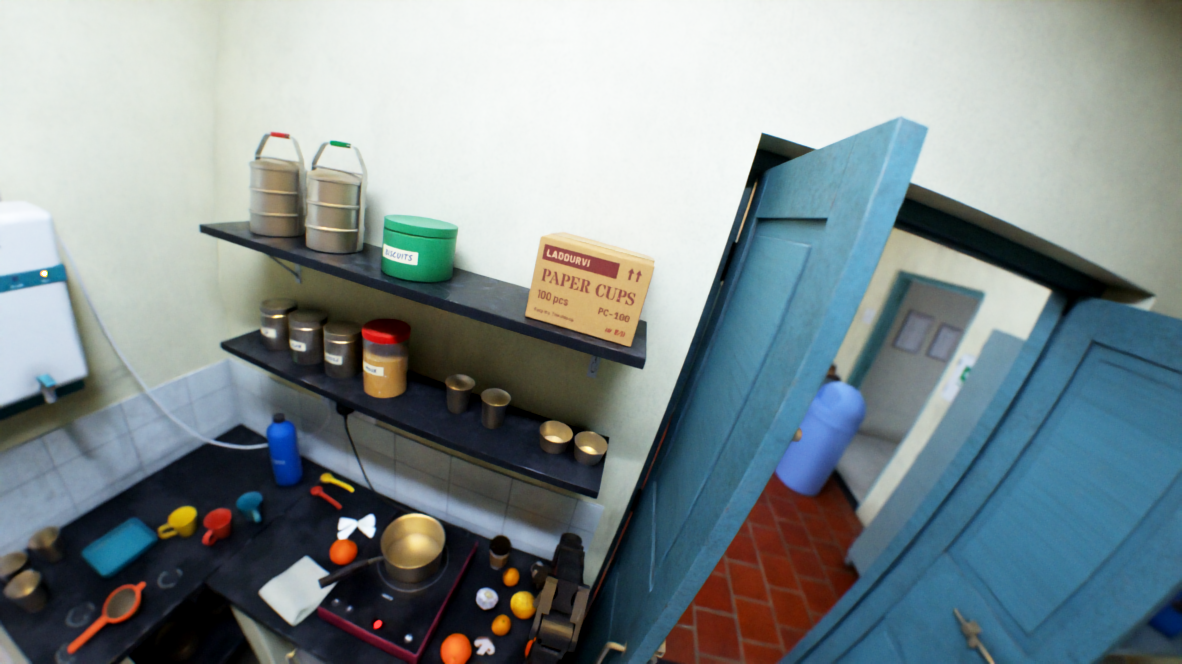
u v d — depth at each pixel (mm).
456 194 784
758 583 2010
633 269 574
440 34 683
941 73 531
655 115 663
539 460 758
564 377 871
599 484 732
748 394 524
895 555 1049
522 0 636
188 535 772
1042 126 509
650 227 730
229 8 737
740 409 534
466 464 1008
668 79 638
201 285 957
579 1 620
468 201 784
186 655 754
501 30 661
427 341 916
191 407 994
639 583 740
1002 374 1517
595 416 887
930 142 573
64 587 528
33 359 477
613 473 931
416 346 928
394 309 907
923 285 3690
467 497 1050
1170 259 496
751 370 529
